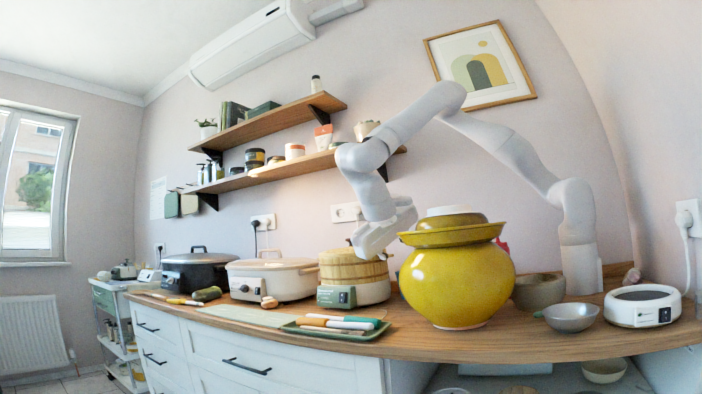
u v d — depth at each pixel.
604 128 0.660
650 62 0.327
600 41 0.480
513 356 0.344
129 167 2.105
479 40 0.870
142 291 1.092
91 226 1.754
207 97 1.686
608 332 0.311
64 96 1.636
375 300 0.749
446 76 0.925
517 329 0.427
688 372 0.227
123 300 1.273
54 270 1.442
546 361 0.318
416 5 1.020
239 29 1.299
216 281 1.057
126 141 2.103
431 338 0.461
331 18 1.224
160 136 1.970
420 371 0.608
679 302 0.258
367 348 0.464
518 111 0.804
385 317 0.636
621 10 0.332
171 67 1.860
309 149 1.200
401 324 0.568
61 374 1.202
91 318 1.564
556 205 0.620
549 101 0.754
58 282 1.443
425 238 0.495
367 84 1.096
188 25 1.449
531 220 0.759
